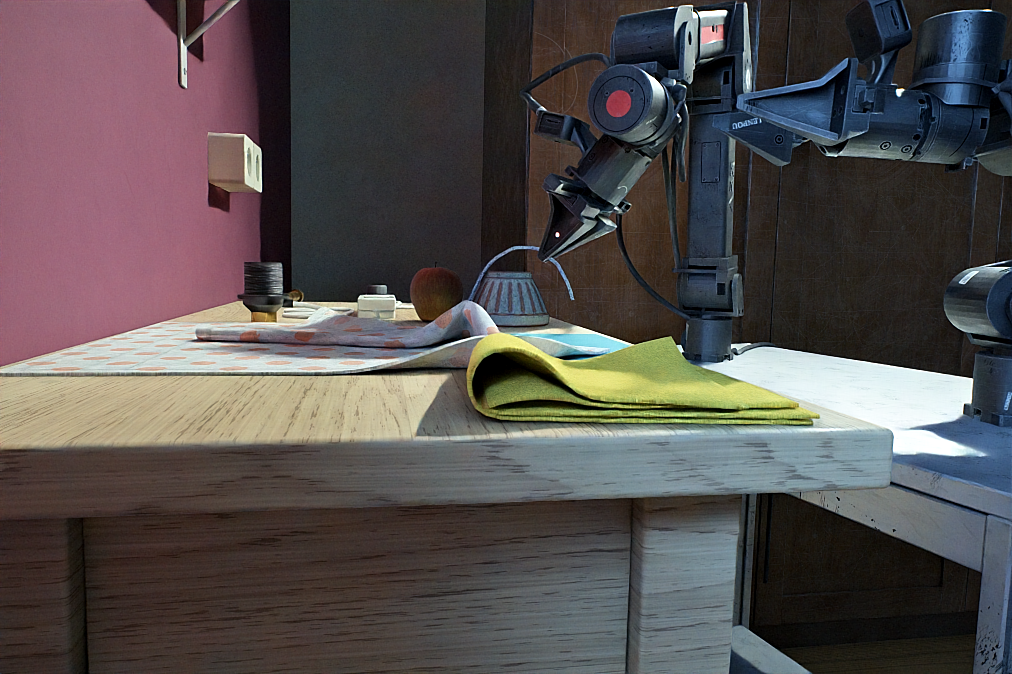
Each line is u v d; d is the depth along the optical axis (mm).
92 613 316
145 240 686
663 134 665
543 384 313
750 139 641
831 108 550
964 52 560
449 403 340
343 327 653
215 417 298
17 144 444
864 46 594
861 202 1409
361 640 338
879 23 566
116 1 607
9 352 436
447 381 402
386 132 1812
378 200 1825
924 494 462
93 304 563
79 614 311
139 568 317
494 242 1656
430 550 339
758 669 1002
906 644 1555
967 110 566
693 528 344
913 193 1426
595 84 637
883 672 1444
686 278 939
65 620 300
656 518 340
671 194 864
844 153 594
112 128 600
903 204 1425
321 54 1767
